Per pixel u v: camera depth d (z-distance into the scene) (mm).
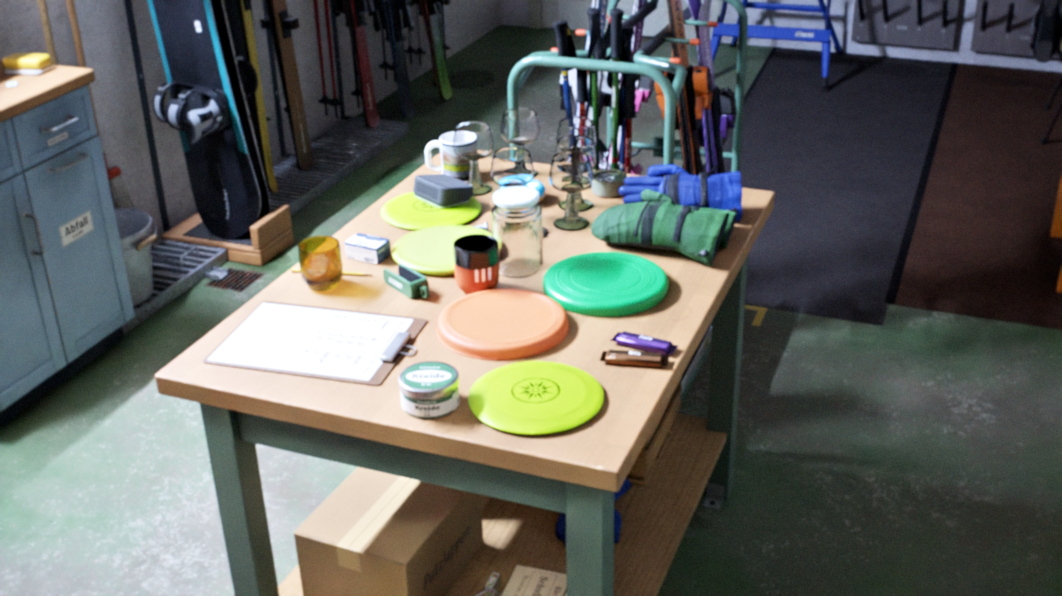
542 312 2088
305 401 1889
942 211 4374
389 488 2349
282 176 4740
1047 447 3040
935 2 5903
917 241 4149
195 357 2020
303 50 5001
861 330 3607
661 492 2599
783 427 3155
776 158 4886
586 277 2194
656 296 2138
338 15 5046
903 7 5971
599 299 2121
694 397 3297
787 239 4187
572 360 1983
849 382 3346
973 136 5071
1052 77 5790
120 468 3057
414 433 1814
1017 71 5885
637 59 2841
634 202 2495
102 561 2729
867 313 3693
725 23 5820
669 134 2709
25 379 3216
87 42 3808
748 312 3726
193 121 3761
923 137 5072
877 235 4200
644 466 2596
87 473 3040
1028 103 5446
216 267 4058
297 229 4373
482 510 2550
